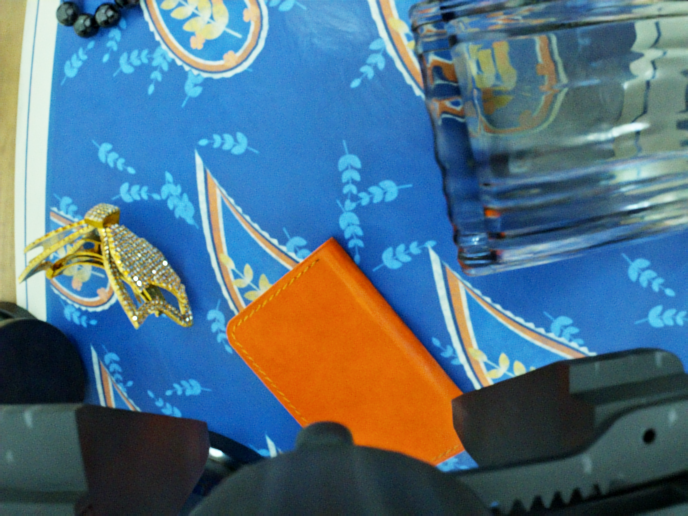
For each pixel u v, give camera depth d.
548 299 0.200
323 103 0.202
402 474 0.069
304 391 0.219
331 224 0.213
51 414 0.098
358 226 0.211
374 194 0.206
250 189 0.218
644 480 0.090
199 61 0.209
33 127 0.238
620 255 0.189
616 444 0.089
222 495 0.070
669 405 0.090
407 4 0.185
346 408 0.216
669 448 0.090
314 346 0.213
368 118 0.199
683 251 0.182
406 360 0.205
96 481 0.103
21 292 0.266
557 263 0.196
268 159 0.213
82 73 0.224
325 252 0.202
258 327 0.217
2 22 0.228
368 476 0.066
